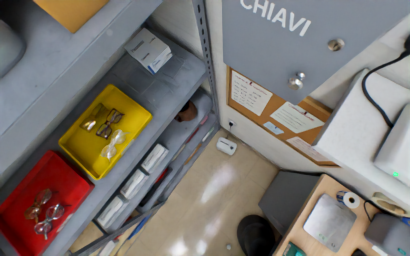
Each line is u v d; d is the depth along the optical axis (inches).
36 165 24.43
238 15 11.98
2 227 23.00
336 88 15.77
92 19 10.76
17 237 23.07
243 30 12.90
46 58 10.35
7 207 24.31
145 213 51.73
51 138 26.50
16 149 10.41
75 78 10.80
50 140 26.44
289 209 41.79
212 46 23.53
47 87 9.88
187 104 40.73
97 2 10.50
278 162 61.36
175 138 40.92
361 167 10.75
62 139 25.25
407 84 11.56
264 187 69.12
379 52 11.01
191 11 19.97
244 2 10.78
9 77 10.26
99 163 24.67
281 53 12.40
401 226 28.32
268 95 24.18
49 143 26.33
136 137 25.02
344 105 11.78
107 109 26.04
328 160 29.95
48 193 24.30
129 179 37.37
